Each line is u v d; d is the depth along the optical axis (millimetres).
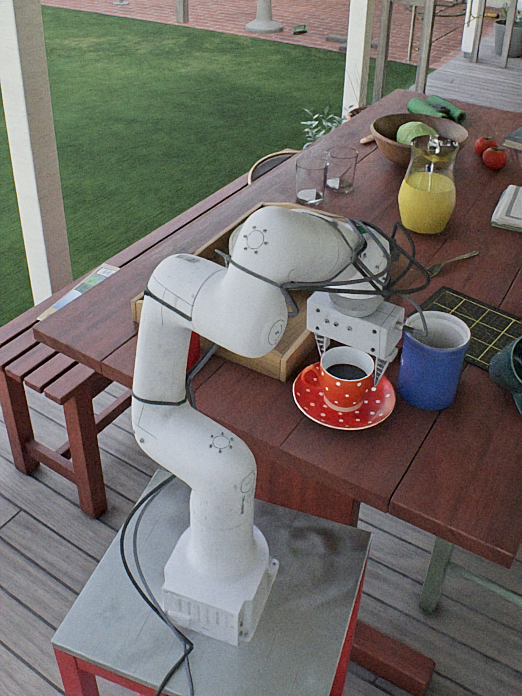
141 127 4178
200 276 765
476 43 5544
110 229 3063
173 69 5282
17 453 1811
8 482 1817
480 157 1929
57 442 1951
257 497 1356
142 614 899
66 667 883
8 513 1728
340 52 5805
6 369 1553
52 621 1475
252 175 2475
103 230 3054
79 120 4277
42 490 1798
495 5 7786
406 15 7217
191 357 1106
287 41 6096
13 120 1946
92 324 1228
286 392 1082
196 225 1556
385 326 939
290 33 6369
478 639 1448
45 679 1360
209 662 843
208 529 828
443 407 1045
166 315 789
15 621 1470
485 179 1799
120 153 3821
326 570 963
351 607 912
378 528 1711
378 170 1837
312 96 4746
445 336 1076
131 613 900
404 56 5728
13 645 1421
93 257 2853
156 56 5611
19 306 2538
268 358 1099
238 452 798
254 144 3960
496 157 1828
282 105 4568
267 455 1000
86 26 6569
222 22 6740
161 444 828
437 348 989
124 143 3950
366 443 988
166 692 816
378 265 908
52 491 1796
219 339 744
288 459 978
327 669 836
